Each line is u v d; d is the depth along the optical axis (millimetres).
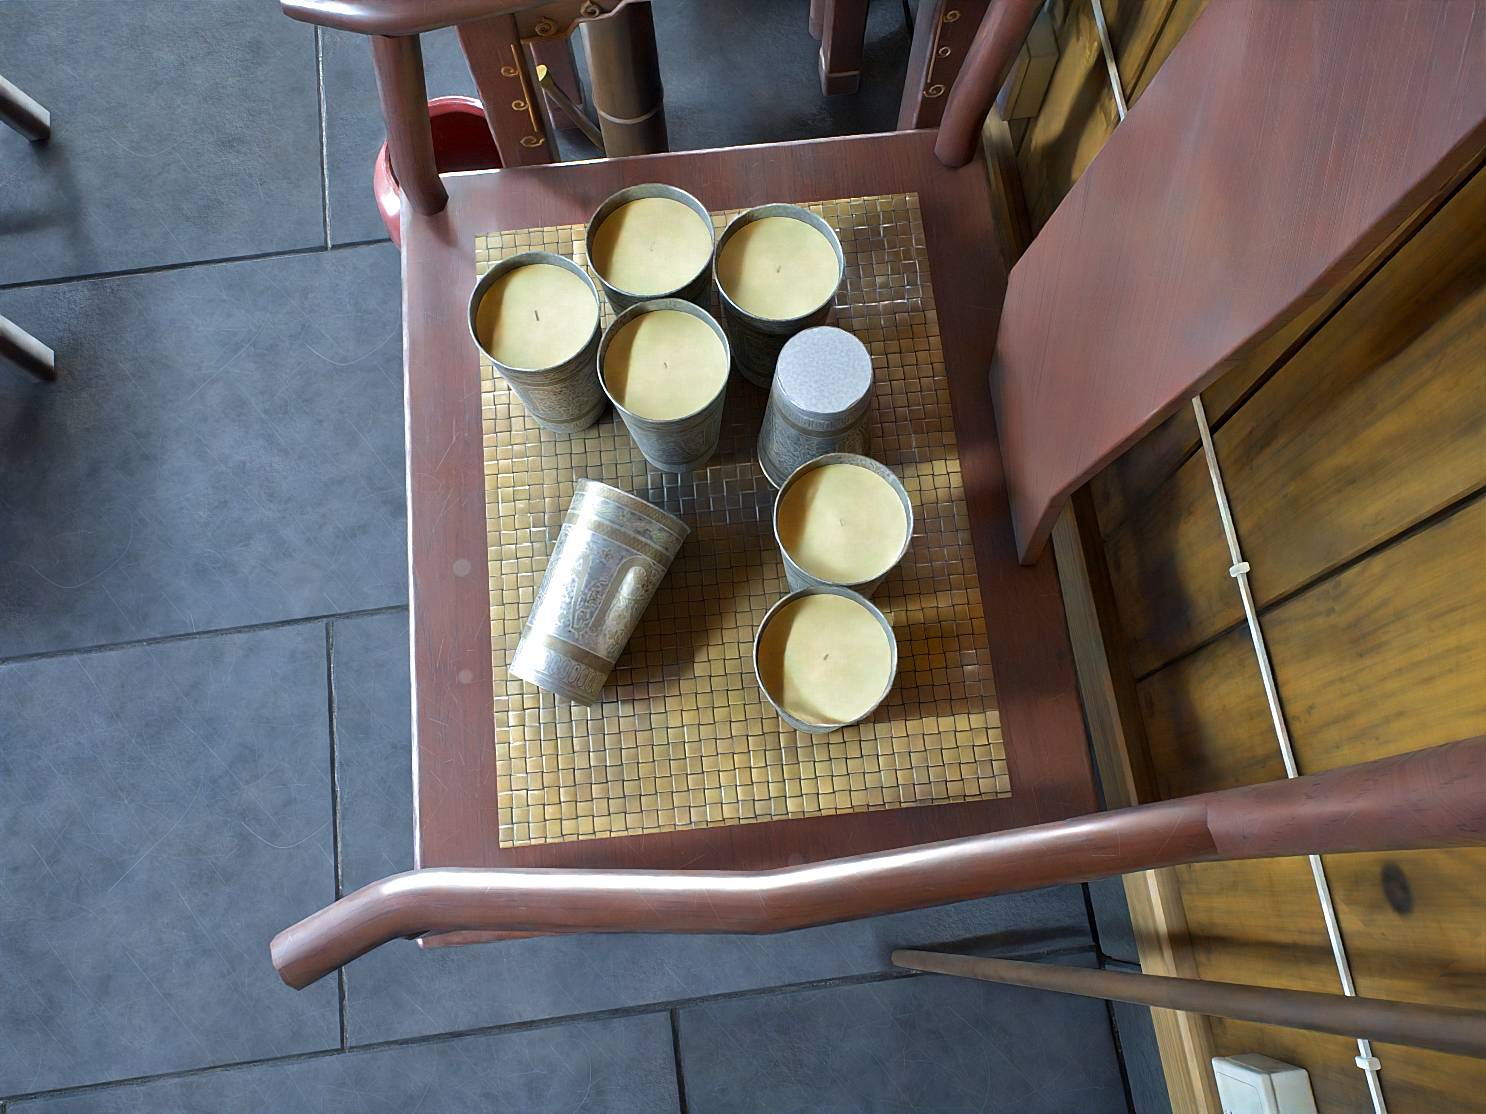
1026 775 822
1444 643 583
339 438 1423
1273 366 717
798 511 744
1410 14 396
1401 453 597
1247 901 855
